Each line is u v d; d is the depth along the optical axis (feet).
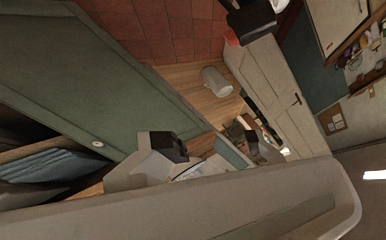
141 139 0.217
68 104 1.926
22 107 1.690
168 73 4.317
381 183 5.193
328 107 7.529
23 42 1.703
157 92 2.591
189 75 4.934
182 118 2.872
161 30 3.188
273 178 0.260
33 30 1.747
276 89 5.155
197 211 0.187
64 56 1.902
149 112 2.514
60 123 1.872
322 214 0.284
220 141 5.031
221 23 3.953
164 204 0.175
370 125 7.146
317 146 6.641
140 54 3.354
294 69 6.802
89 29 2.047
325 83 6.594
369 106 6.427
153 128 2.554
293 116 5.830
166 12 2.958
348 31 3.657
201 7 3.282
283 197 0.253
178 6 2.991
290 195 0.261
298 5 4.893
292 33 5.662
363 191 5.397
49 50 1.824
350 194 0.313
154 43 3.336
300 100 4.984
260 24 0.523
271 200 0.240
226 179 0.222
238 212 0.209
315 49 5.705
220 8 3.575
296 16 5.169
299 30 5.467
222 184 0.215
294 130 6.452
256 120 20.159
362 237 3.929
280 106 5.680
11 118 1.965
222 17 3.819
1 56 1.612
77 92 1.977
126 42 2.978
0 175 1.704
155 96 2.571
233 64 5.128
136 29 2.891
